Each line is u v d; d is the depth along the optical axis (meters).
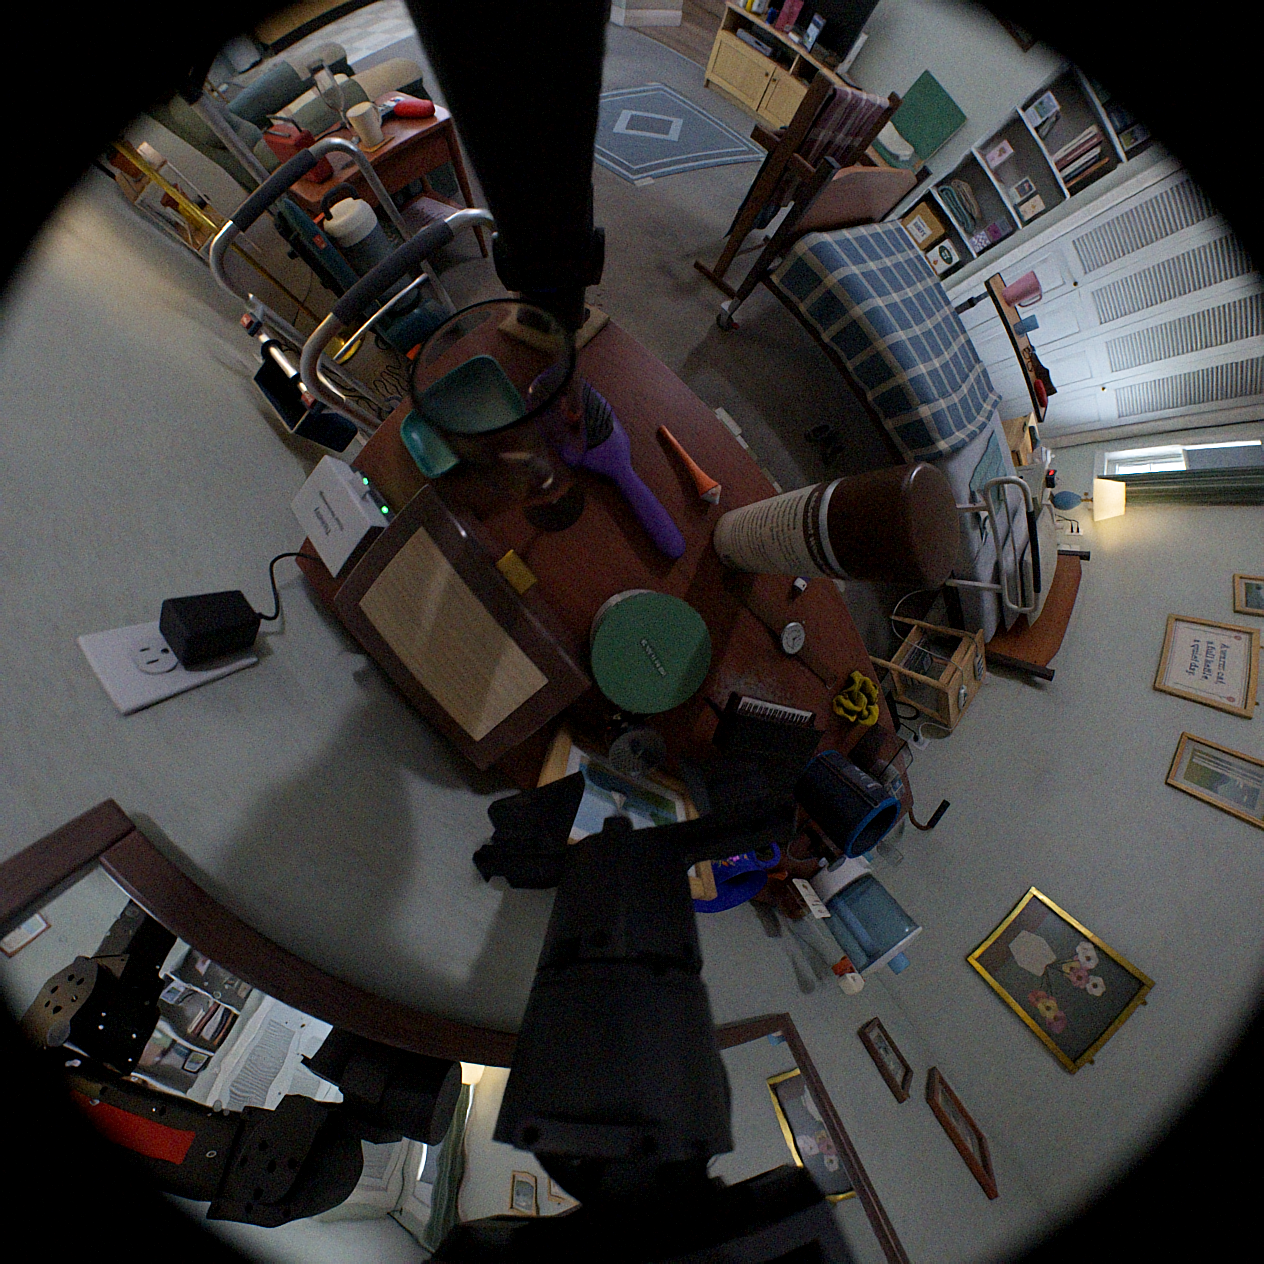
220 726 0.089
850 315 0.496
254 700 0.124
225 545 0.141
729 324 0.847
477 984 0.116
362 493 0.179
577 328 0.202
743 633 0.327
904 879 0.744
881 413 0.722
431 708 0.206
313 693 0.182
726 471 0.280
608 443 0.240
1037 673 0.667
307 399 0.235
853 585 1.325
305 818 0.114
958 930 0.447
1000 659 0.861
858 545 0.123
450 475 0.237
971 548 0.770
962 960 0.365
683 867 0.105
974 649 0.852
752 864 0.284
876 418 0.762
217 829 0.059
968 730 0.909
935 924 0.525
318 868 0.100
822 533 0.145
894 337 0.477
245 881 0.057
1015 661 0.783
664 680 0.239
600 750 0.310
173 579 0.081
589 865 0.094
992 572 0.814
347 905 0.098
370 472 0.215
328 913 0.085
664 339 0.896
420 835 0.189
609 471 0.249
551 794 0.161
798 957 0.409
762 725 0.263
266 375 0.227
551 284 0.124
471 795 0.277
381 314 0.385
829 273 0.421
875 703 0.403
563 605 0.289
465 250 0.587
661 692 0.241
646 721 0.334
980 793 0.705
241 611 0.119
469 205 0.363
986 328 0.758
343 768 0.169
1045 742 0.556
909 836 0.857
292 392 0.239
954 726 0.942
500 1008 0.109
